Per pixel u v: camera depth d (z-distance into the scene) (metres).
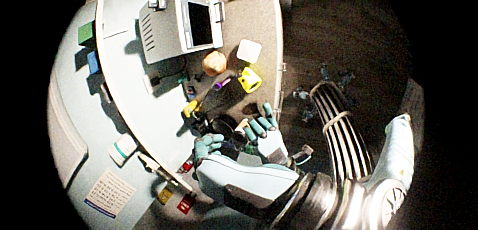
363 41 0.476
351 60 0.678
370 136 0.872
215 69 0.382
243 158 1.783
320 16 0.612
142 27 0.228
